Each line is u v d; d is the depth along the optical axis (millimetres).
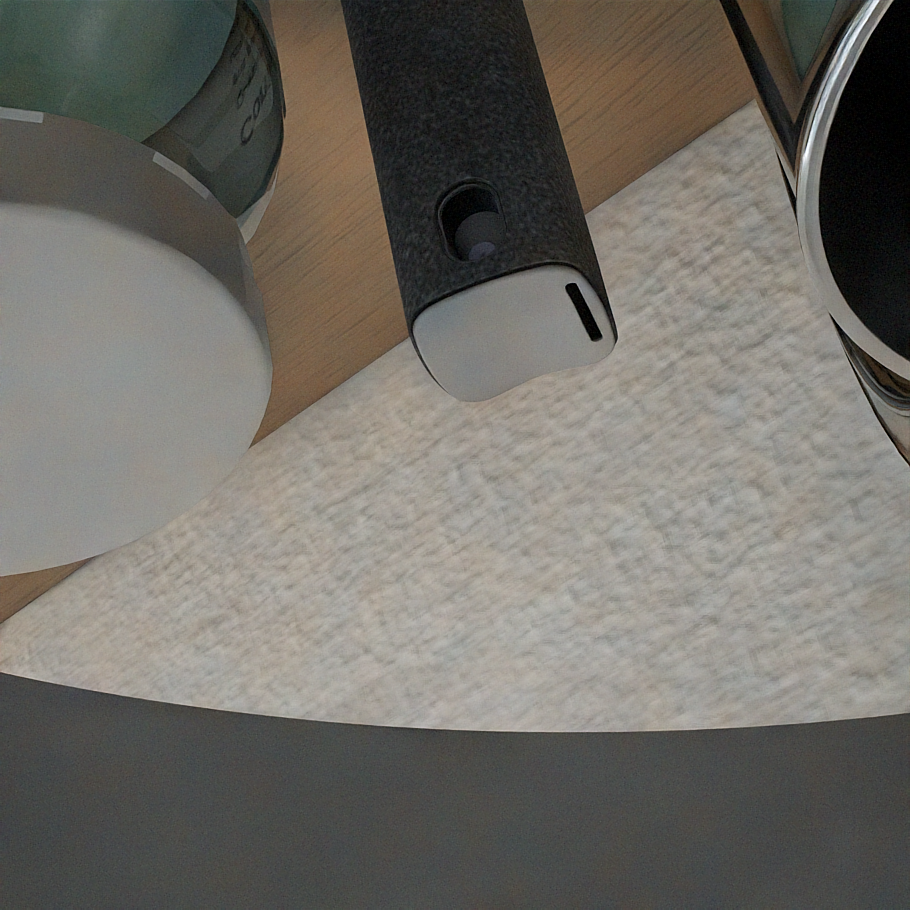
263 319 222
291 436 436
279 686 411
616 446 372
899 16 214
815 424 343
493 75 275
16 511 229
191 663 433
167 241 199
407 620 393
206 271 202
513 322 264
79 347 207
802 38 152
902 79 207
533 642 370
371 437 418
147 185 201
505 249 258
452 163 268
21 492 226
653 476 364
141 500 231
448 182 267
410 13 285
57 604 473
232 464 229
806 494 340
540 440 386
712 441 357
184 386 215
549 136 274
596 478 373
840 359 344
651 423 368
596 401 379
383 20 287
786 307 356
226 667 424
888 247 182
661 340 374
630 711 349
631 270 385
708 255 373
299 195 373
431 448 405
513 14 286
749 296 363
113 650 453
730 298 366
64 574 465
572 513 374
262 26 229
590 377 383
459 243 269
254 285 222
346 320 406
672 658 347
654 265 381
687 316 371
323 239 384
